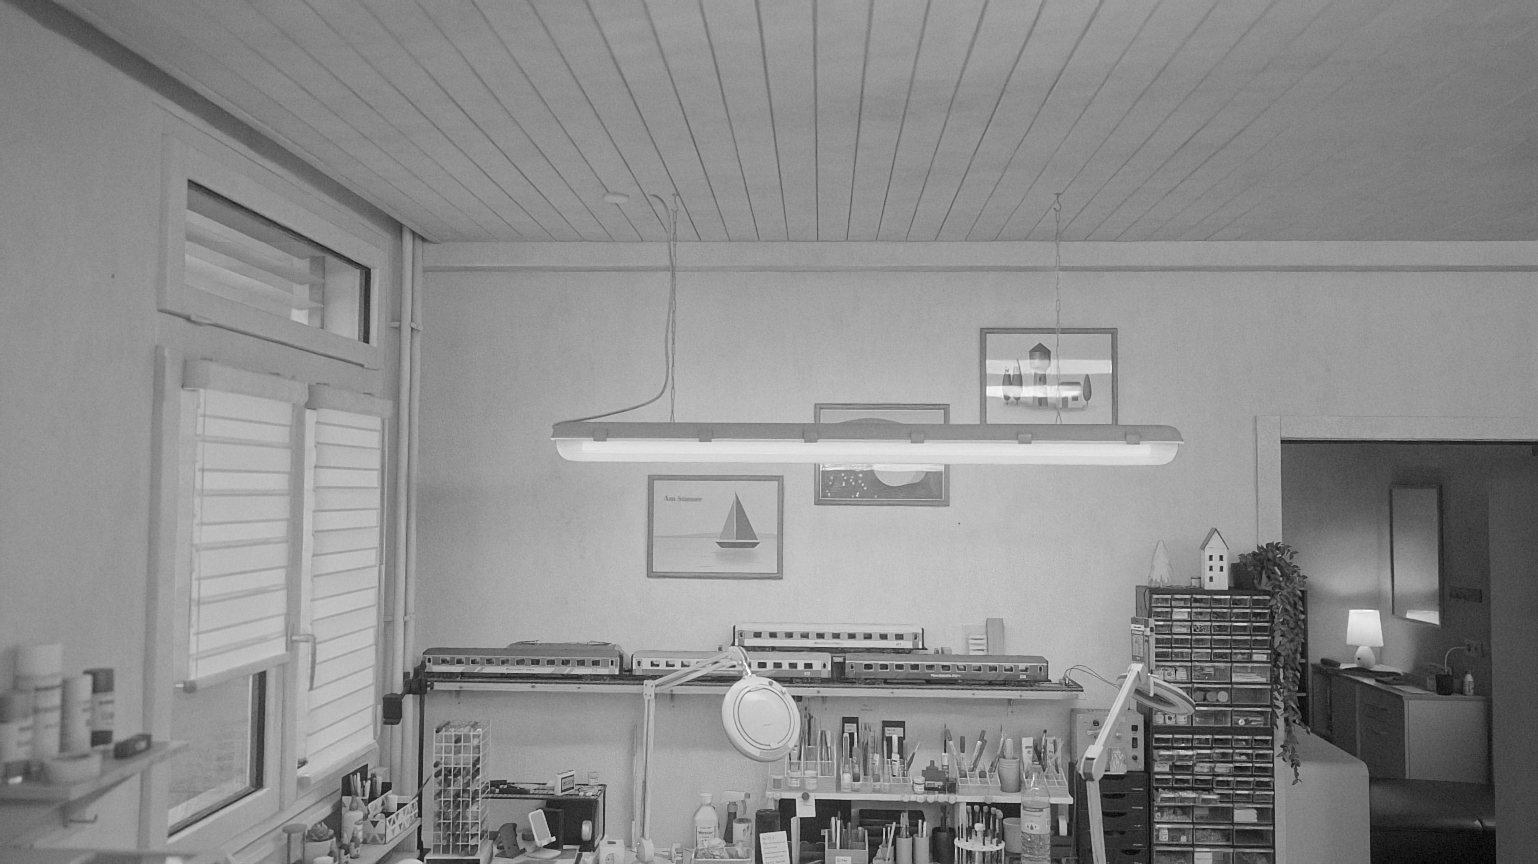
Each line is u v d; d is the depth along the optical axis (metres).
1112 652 3.761
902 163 2.856
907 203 3.252
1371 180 2.976
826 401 3.839
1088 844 3.570
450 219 3.487
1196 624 3.651
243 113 2.498
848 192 3.137
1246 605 3.599
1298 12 1.944
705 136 2.651
